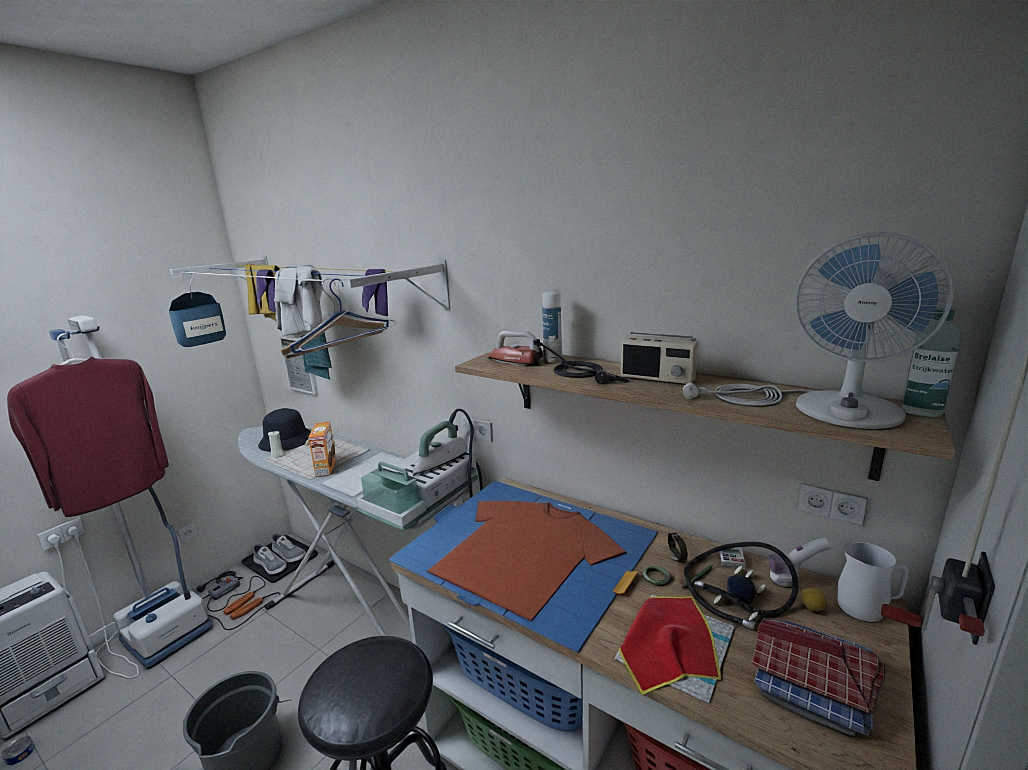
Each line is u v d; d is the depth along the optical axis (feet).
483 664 5.346
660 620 4.260
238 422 9.549
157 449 7.841
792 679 3.503
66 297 7.236
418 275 5.968
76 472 7.056
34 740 6.680
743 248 4.364
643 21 4.296
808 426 3.657
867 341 3.639
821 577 4.696
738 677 3.755
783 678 3.528
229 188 8.461
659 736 3.876
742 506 5.034
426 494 5.959
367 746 4.173
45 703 6.956
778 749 3.255
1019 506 2.505
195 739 5.957
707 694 3.624
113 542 8.155
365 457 7.458
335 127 6.681
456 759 5.942
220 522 9.545
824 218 3.980
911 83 3.485
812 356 4.304
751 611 4.281
